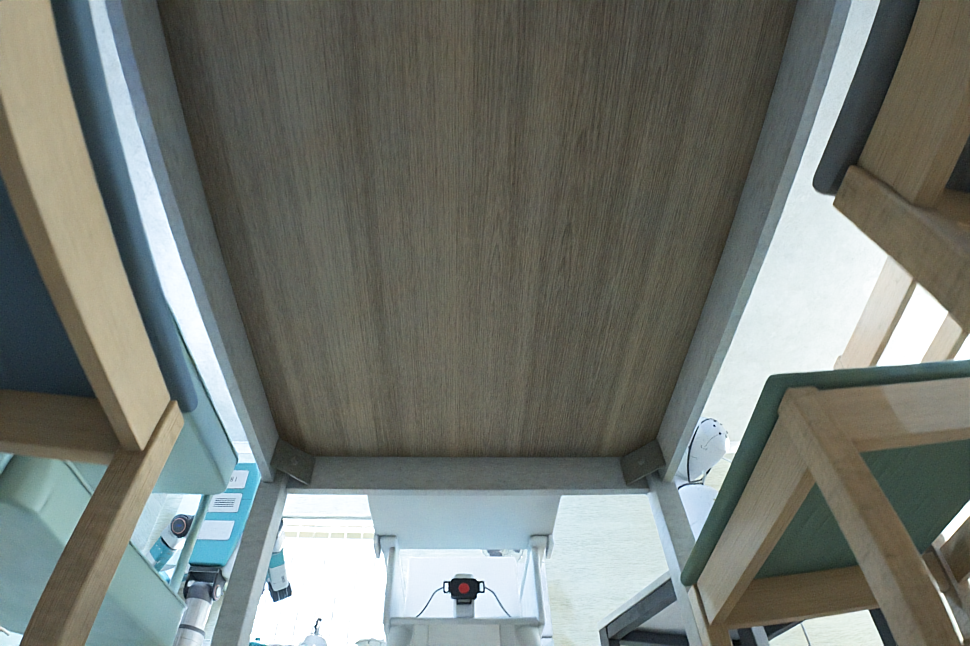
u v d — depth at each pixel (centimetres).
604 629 102.0
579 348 80.8
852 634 280.3
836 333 325.6
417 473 94.1
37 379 45.2
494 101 58.2
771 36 53.4
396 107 58.5
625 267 71.8
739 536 56.7
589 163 62.7
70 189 30.7
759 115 58.9
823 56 48.2
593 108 58.7
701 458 116.9
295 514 347.0
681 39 54.0
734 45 54.2
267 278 72.4
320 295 74.3
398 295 74.4
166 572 227.2
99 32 213.6
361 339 79.4
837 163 33.6
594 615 297.1
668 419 88.7
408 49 54.7
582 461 96.6
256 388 82.5
